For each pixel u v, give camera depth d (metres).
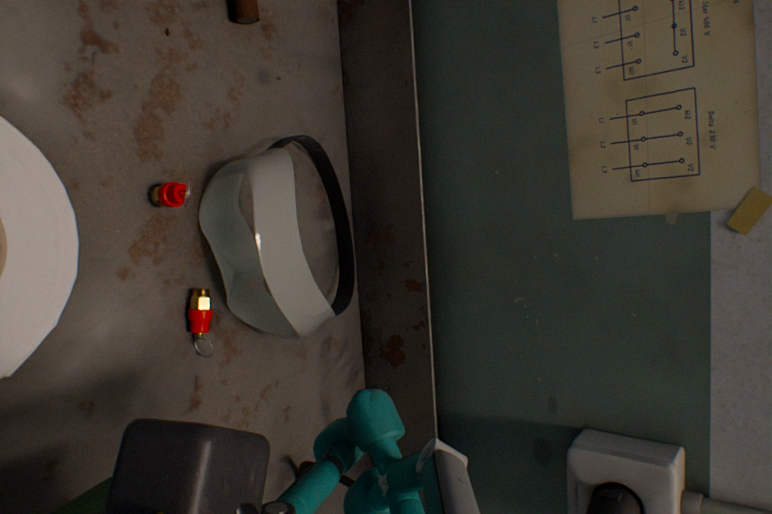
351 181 0.580
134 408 0.398
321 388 0.552
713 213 0.414
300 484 0.226
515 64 0.493
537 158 0.491
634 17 0.428
